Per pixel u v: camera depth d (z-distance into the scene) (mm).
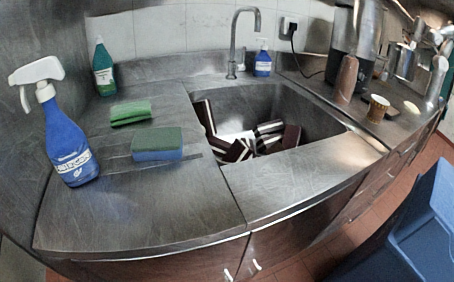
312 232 571
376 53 554
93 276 261
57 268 158
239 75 752
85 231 182
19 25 124
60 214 189
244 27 696
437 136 2148
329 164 326
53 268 148
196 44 673
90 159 252
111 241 182
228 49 731
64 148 205
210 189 275
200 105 576
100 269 250
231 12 641
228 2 613
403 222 341
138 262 264
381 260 349
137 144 306
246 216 238
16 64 146
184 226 219
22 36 145
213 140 611
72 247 154
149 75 655
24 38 153
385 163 518
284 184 287
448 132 1911
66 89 365
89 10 430
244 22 683
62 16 285
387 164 552
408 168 1482
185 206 246
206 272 422
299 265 853
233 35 609
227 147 597
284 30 728
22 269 370
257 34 732
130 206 234
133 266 271
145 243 191
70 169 222
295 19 710
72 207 208
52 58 153
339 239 965
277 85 708
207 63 715
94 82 574
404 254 266
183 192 267
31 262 477
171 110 479
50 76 160
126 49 580
